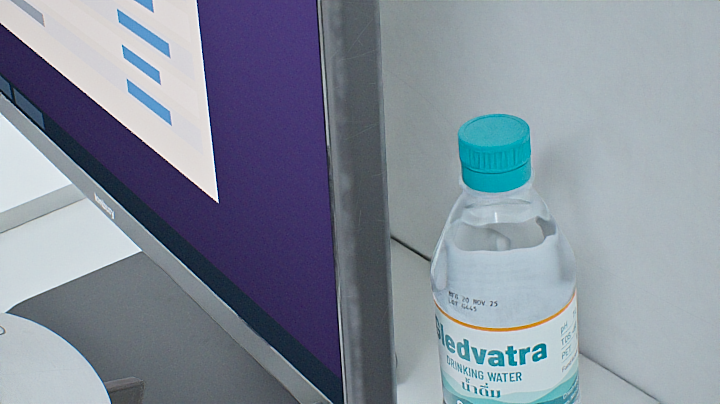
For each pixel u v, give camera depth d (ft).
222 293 2.235
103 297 3.010
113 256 3.224
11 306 3.092
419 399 2.658
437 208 2.982
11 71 2.900
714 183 2.260
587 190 2.538
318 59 1.720
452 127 2.817
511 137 1.910
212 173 2.122
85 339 2.883
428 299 2.935
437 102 2.827
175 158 2.237
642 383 2.624
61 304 3.005
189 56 2.065
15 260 3.257
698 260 2.363
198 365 2.763
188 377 2.733
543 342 1.996
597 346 2.697
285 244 1.968
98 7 2.338
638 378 2.629
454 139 2.828
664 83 2.266
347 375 1.927
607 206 2.508
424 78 2.832
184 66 2.093
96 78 2.452
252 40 1.865
